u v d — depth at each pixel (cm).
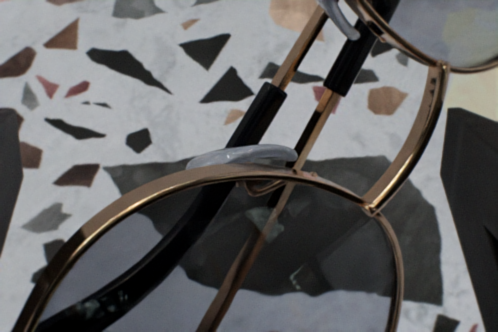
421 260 35.9
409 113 39.1
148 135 38.4
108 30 40.9
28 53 40.2
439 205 37.1
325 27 41.2
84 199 36.9
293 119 38.9
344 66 15.0
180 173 13.0
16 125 14.3
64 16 41.2
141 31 40.9
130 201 12.6
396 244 14.6
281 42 40.7
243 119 15.0
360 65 15.1
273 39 40.8
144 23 41.1
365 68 40.2
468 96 39.6
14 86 39.4
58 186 37.1
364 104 39.3
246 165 13.3
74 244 12.5
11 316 34.5
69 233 36.2
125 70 39.9
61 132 38.3
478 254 13.4
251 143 15.1
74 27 40.9
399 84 39.8
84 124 38.6
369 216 14.2
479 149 13.1
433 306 35.0
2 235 14.0
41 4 41.5
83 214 36.6
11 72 39.7
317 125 15.1
